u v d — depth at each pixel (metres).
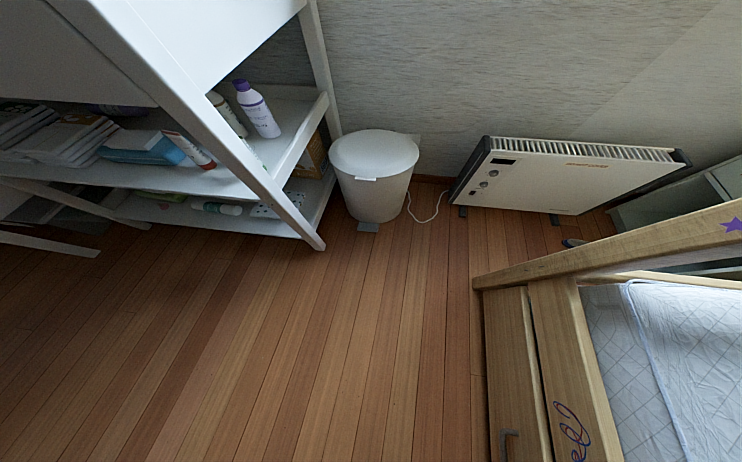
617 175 0.686
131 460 0.612
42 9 0.178
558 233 0.965
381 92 0.698
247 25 0.331
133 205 0.894
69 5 0.174
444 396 0.675
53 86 0.255
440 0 0.476
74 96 0.266
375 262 0.908
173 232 1.001
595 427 0.337
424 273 0.880
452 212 1.033
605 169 0.669
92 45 0.205
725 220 0.235
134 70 0.222
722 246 0.237
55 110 0.692
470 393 0.678
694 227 0.258
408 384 0.692
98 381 0.710
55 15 0.183
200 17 0.262
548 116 0.701
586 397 0.359
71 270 0.912
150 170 0.567
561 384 0.408
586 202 0.848
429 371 0.709
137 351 0.753
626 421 0.324
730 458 0.251
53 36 0.199
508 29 0.507
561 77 0.589
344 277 0.877
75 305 0.837
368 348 0.746
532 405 0.461
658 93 0.595
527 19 0.487
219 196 0.522
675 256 0.280
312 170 0.881
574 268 0.409
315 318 0.799
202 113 0.279
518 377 0.518
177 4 0.236
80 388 0.701
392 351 0.740
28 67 0.234
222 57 0.300
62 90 0.259
